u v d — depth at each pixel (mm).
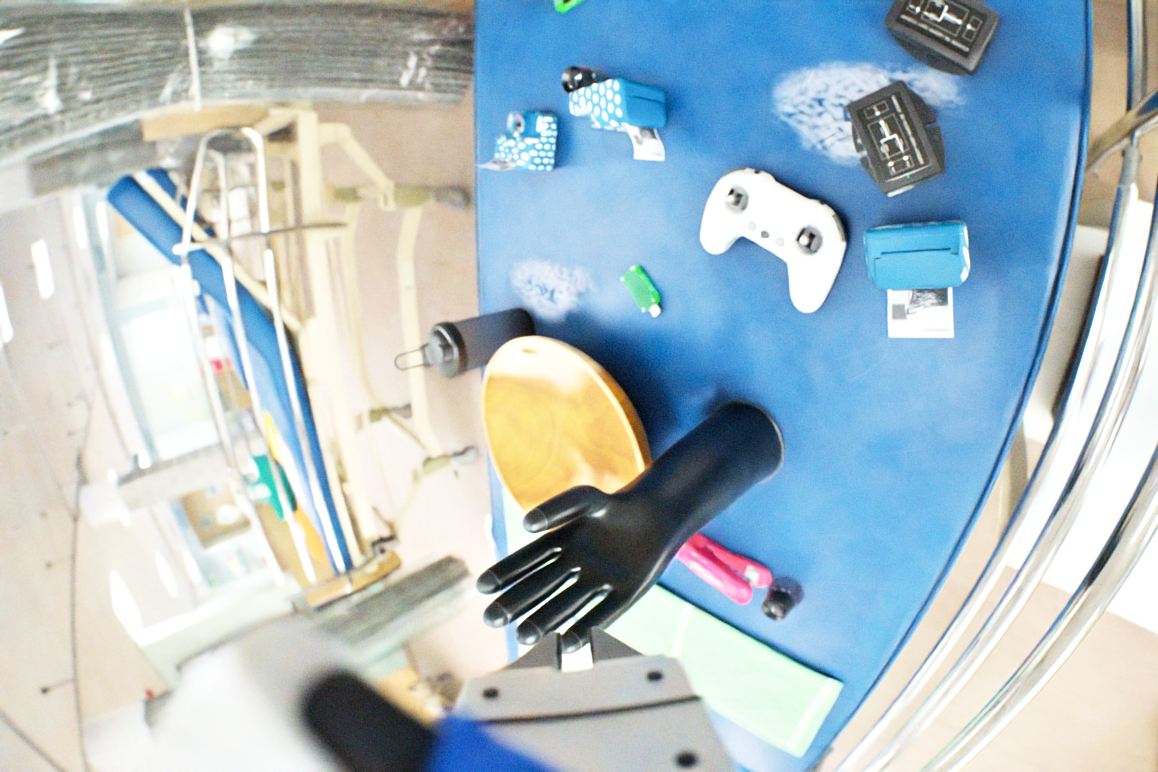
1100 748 708
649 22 538
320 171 1679
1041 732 867
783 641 652
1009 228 343
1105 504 352
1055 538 282
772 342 561
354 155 1678
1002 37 285
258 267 5858
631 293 677
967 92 329
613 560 432
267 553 1745
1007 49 286
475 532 3006
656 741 114
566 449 857
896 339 454
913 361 447
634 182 633
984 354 391
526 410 848
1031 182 315
